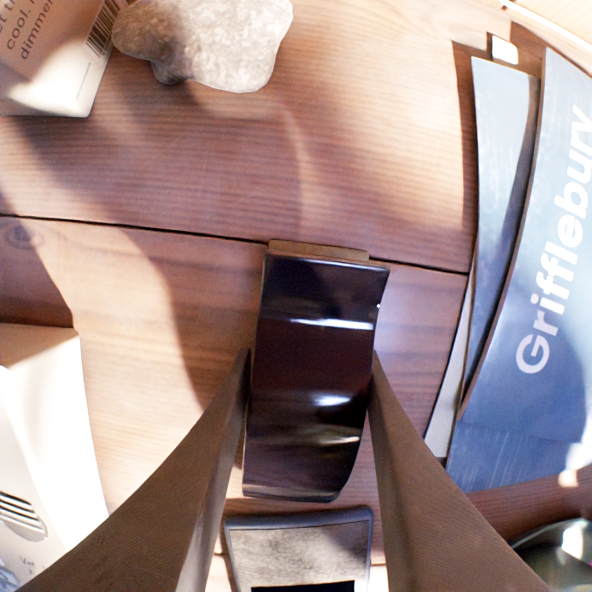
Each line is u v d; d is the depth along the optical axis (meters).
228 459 0.109
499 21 0.153
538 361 0.149
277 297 0.132
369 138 0.160
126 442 0.172
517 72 0.148
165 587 0.058
